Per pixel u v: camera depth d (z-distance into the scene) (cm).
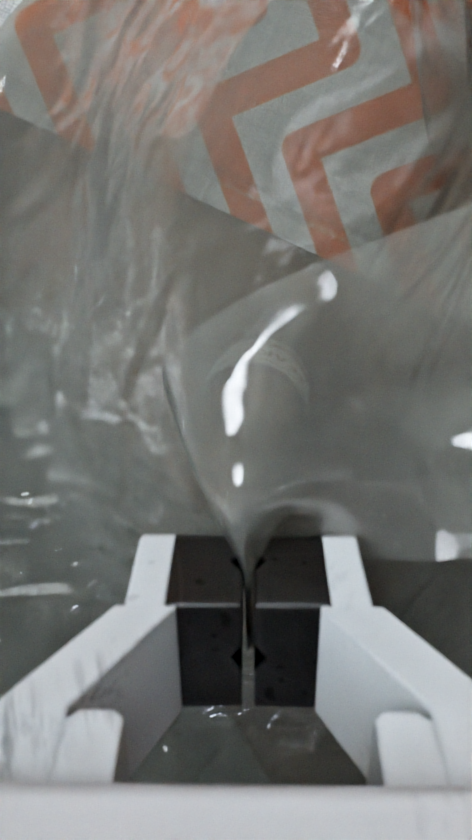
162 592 8.9
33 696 7.2
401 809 5.3
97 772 6.4
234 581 9.1
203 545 9.8
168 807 5.4
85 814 5.3
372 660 7.8
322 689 9.0
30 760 6.5
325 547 9.7
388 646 7.9
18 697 7.2
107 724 6.9
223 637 8.9
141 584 9.0
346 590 8.9
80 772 6.4
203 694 9.4
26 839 5.1
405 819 5.2
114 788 5.6
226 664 9.1
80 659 7.8
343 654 8.3
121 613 8.5
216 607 8.7
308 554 9.6
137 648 8.1
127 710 8.2
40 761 6.5
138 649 8.1
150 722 8.7
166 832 5.1
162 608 8.6
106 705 7.8
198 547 9.7
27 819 5.2
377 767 6.7
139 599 8.8
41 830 5.1
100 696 7.6
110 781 6.3
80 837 5.1
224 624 8.8
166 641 8.6
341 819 5.2
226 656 9.1
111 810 5.3
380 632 8.1
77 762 6.5
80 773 6.4
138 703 8.4
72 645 8.0
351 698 8.4
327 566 9.3
